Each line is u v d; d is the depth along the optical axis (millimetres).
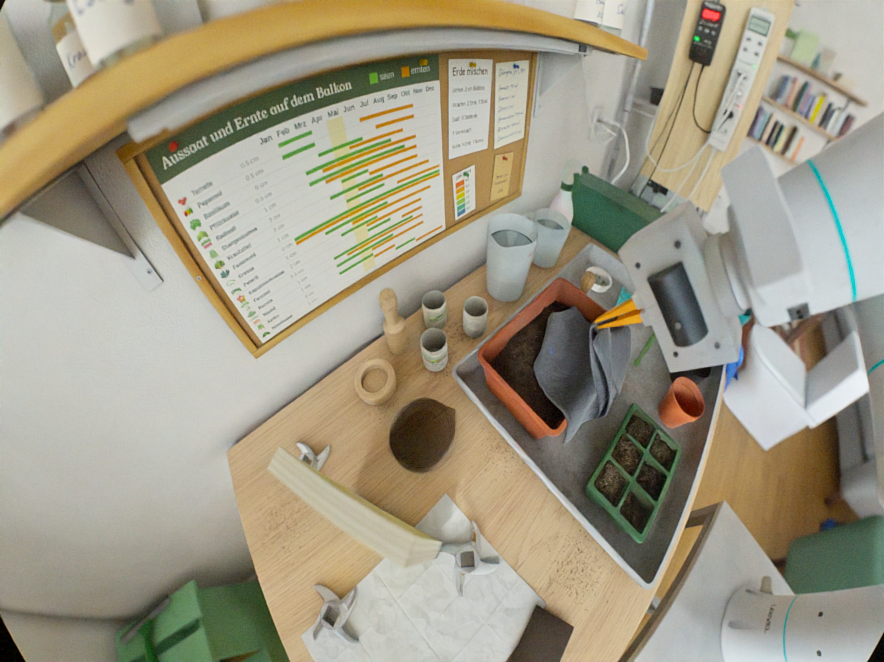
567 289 508
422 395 474
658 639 245
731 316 164
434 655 241
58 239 124
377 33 145
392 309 447
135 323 223
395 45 158
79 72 70
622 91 759
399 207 432
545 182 723
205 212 235
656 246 202
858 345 475
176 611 369
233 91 111
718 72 468
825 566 317
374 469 396
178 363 288
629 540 304
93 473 218
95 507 229
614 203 640
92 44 51
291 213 314
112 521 262
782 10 250
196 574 505
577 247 725
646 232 213
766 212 104
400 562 157
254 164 251
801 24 710
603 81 647
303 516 346
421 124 373
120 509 272
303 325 412
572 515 340
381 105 317
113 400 225
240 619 503
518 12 173
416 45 167
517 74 430
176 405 308
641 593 257
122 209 169
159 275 228
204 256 256
